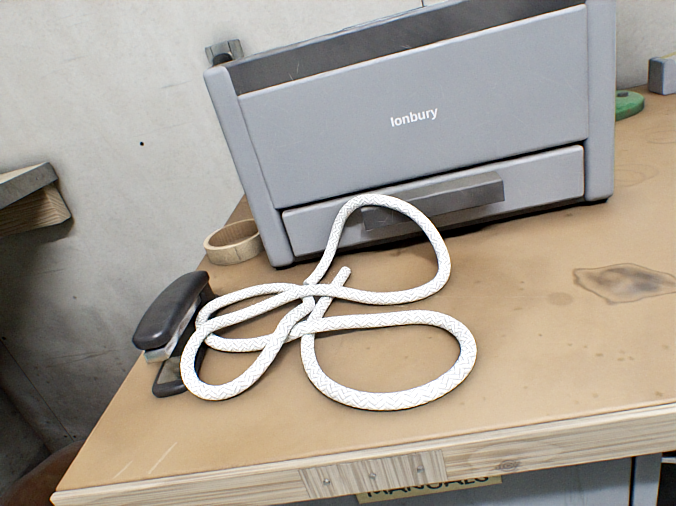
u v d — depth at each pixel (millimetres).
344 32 403
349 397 303
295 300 455
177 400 362
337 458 276
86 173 964
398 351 347
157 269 1066
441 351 335
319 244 495
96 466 319
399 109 429
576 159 442
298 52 411
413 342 352
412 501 407
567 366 293
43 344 1183
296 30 824
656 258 368
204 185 967
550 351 308
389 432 282
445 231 506
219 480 287
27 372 1231
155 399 370
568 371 289
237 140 448
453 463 272
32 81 881
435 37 402
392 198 434
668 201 442
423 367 325
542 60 405
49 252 1056
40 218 961
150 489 294
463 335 328
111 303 1115
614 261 379
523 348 317
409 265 459
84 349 1186
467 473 275
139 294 1100
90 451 334
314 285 425
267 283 503
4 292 1113
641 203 452
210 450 306
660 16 791
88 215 1009
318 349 375
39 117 913
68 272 1079
